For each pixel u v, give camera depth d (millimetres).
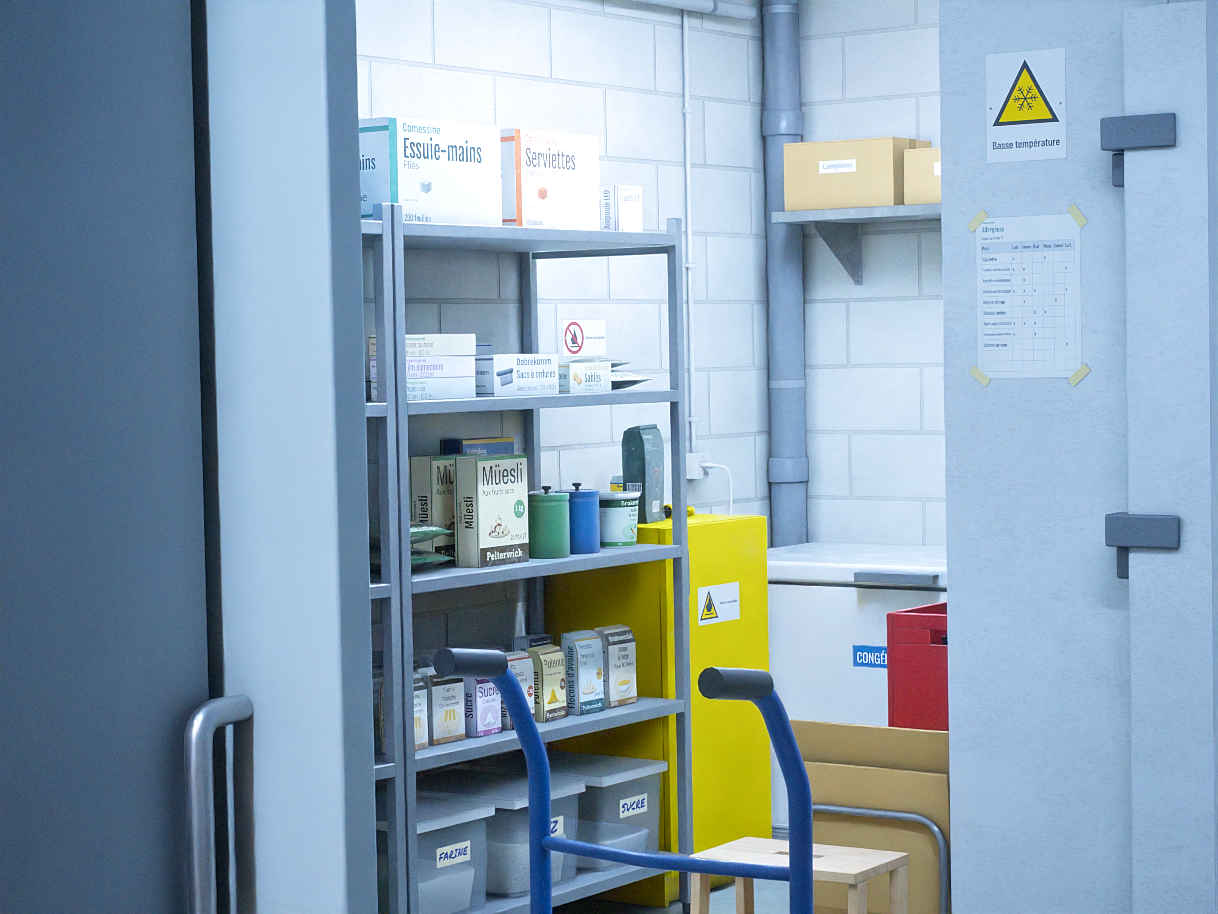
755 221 7915
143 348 1953
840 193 7562
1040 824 4827
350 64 1963
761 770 7165
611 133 7299
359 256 1974
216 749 2037
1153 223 4548
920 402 7753
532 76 7003
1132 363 4583
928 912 5065
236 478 2011
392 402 5757
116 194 1930
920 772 5040
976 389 4863
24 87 1856
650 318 7463
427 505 6201
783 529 7904
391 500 5757
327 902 1977
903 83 7735
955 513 4900
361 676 1980
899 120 7748
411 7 6588
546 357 6309
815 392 7961
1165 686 4576
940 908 5017
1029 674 4826
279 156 1970
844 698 7114
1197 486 4524
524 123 6973
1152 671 4589
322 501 1961
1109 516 4610
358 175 1972
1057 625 4788
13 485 1851
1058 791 4803
